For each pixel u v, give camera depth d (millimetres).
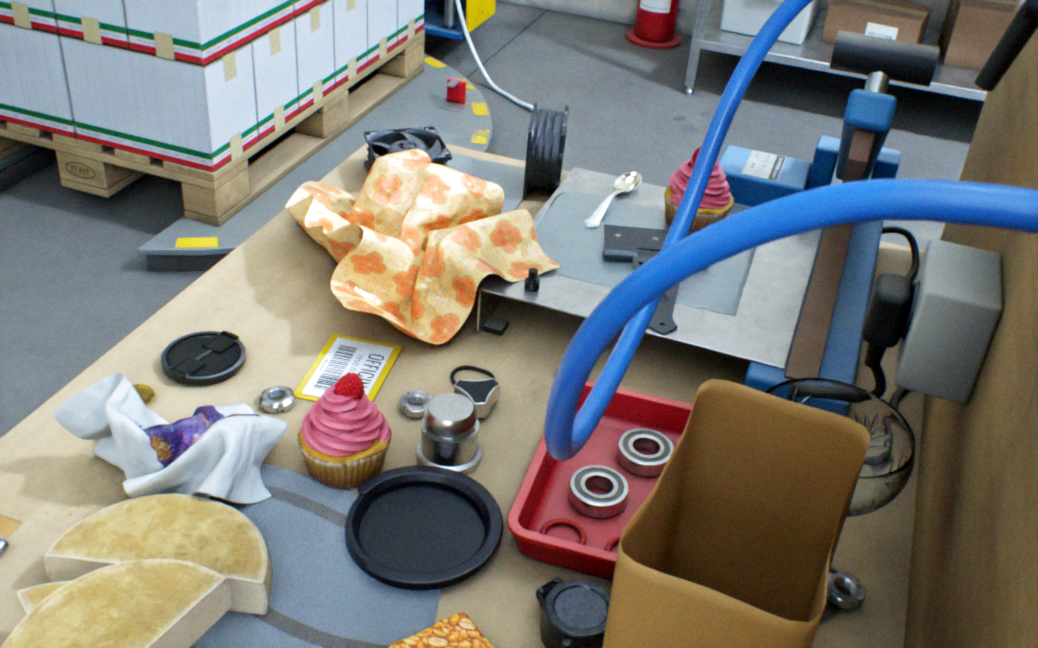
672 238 442
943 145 3526
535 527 731
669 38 4162
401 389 855
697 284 922
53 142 2677
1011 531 463
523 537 688
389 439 760
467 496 748
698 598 452
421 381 865
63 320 2380
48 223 2729
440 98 3387
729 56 4114
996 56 612
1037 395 480
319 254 1020
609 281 917
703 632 461
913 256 1065
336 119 3063
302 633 648
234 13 2464
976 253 674
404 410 828
